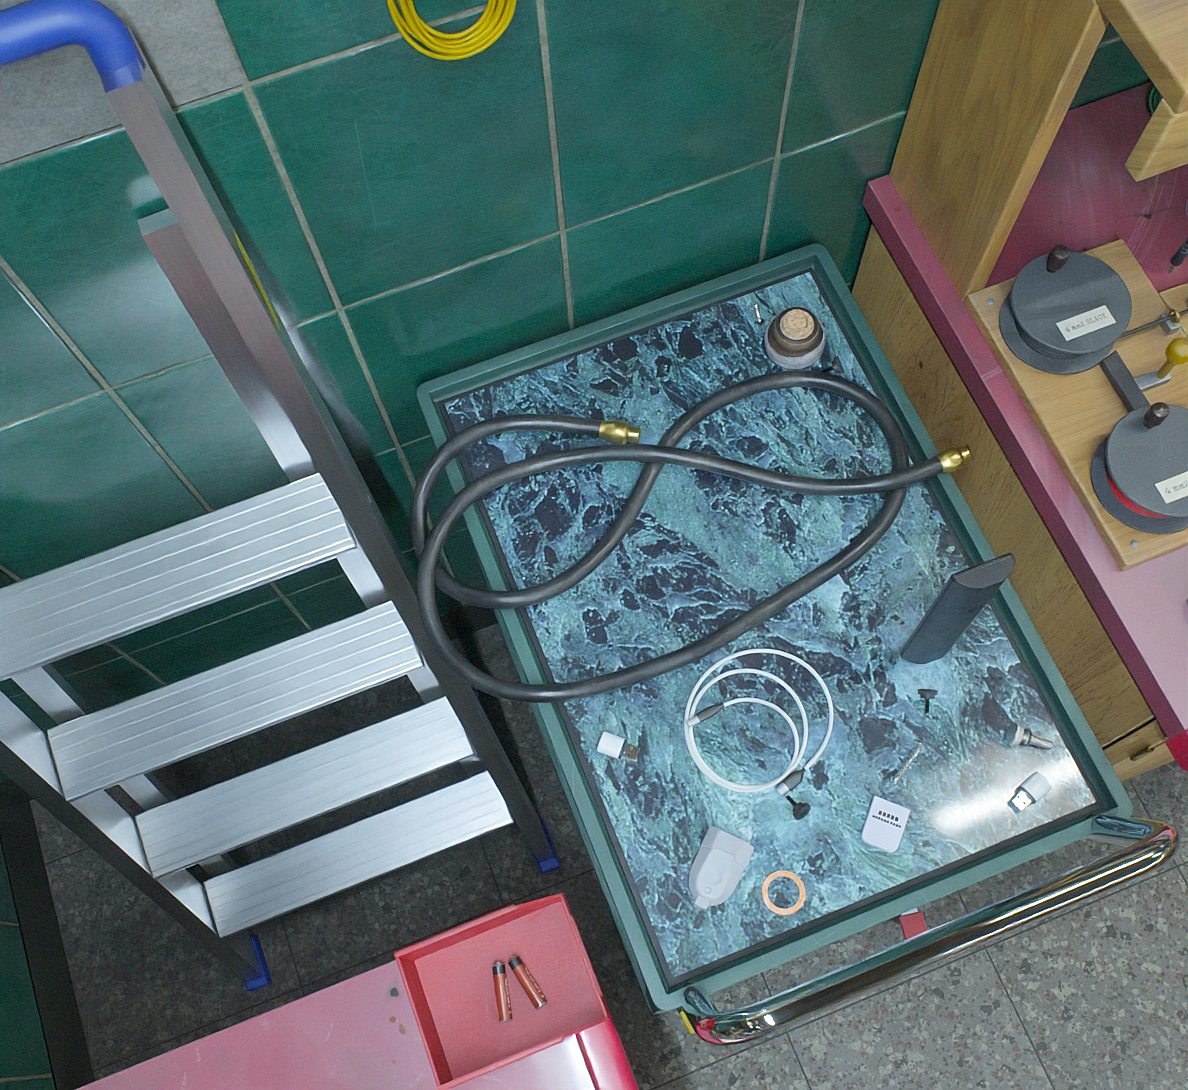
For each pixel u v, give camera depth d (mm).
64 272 893
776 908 1014
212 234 788
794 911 1013
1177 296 1110
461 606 1807
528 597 1087
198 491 1238
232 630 1576
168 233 861
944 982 1730
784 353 1168
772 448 1160
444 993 985
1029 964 1734
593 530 1137
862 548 1107
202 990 1758
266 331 863
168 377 1051
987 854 1028
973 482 1230
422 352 1164
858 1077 1691
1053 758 1051
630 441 1155
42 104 761
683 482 1151
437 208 985
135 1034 1741
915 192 1142
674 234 1145
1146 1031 1700
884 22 986
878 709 1071
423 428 1294
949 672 1080
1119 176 1175
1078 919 1753
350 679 1245
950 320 1128
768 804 1046
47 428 1052
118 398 1055
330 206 936
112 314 953
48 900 1795
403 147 909
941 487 1133
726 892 1006
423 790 1846
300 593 1553
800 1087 1689
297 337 1069
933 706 1070
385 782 1423
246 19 758
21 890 1721
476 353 1201
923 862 1025
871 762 1055
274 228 935
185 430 1132
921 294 1161
